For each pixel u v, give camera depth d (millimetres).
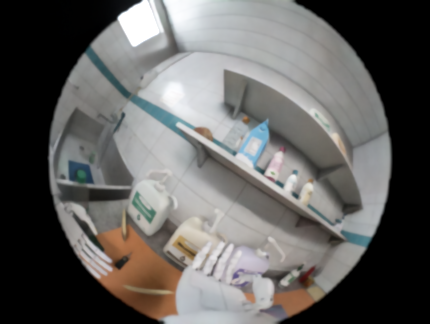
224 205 456
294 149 498
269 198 449
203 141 318
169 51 817
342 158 229
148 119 601
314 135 318
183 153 523
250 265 221
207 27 436
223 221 437
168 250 253
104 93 438
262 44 470
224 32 476
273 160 389
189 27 441
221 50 756
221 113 568
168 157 523
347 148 470
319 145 329
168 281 123
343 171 254
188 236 271
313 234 350
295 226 389
